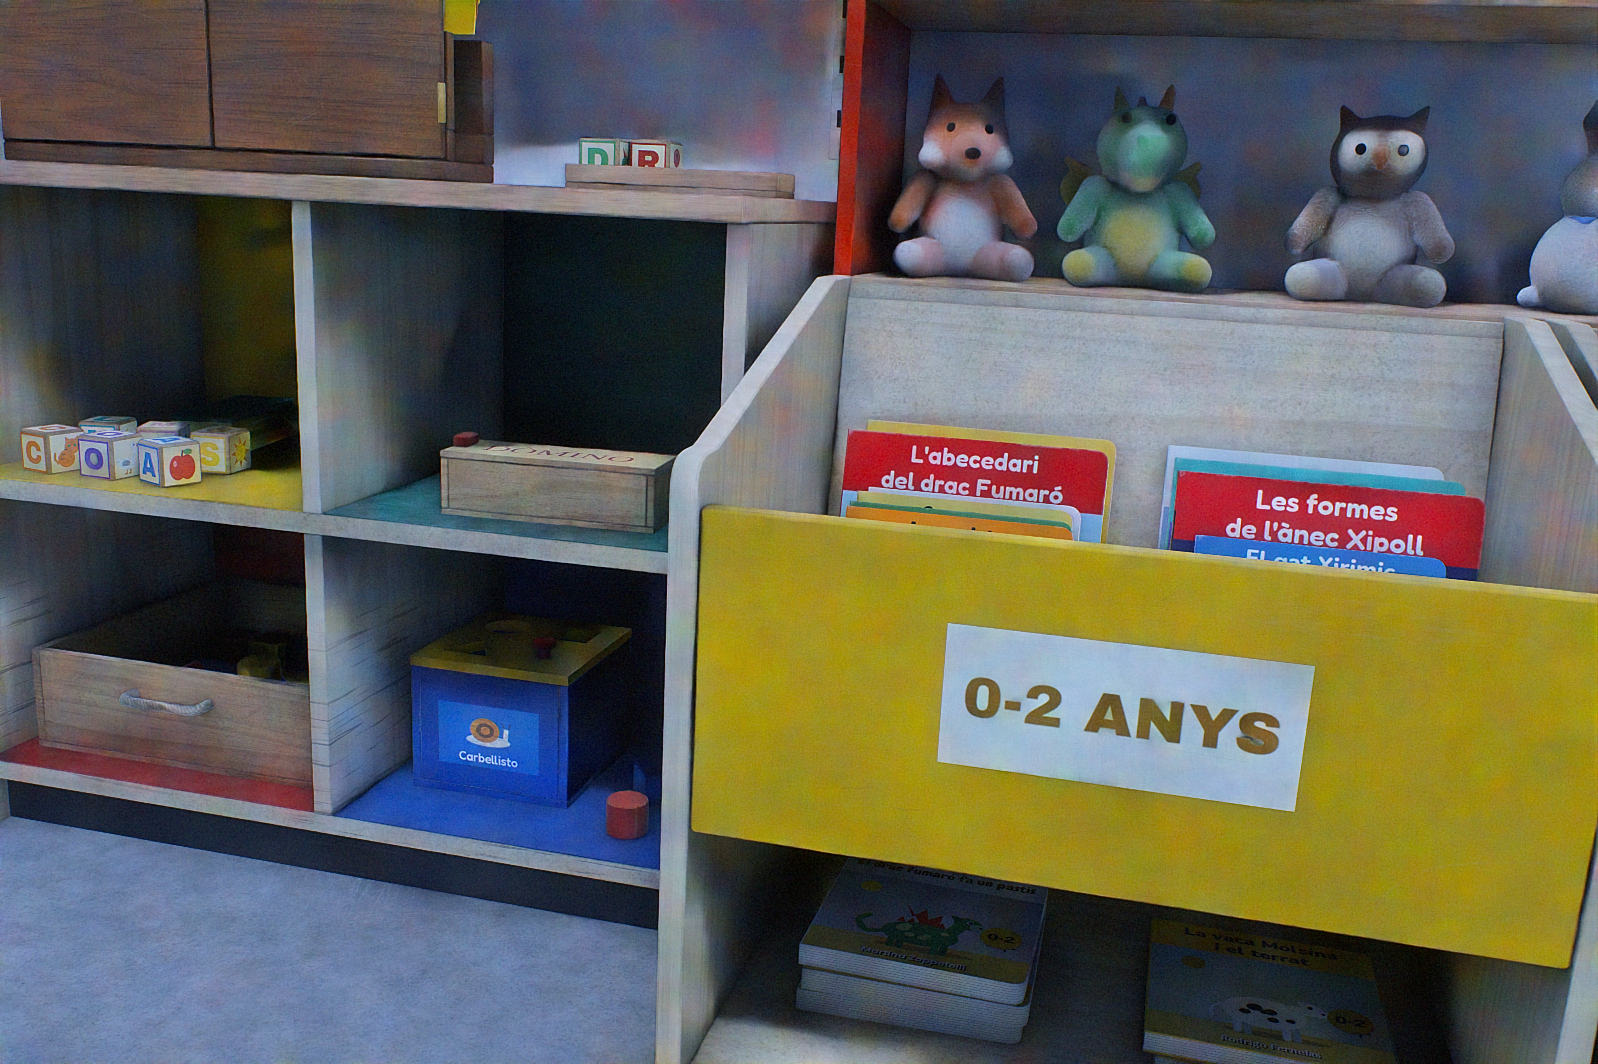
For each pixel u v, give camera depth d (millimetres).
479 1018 1060
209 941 1148
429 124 1099
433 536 1146
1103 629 772
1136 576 761
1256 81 1252
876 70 1178
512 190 1047
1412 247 1130
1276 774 766
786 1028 966
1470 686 731
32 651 1327
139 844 1307
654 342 1422
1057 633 779
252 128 1137
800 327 1015
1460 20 1080
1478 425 1039
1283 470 1005
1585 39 1147
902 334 1137
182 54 1138
